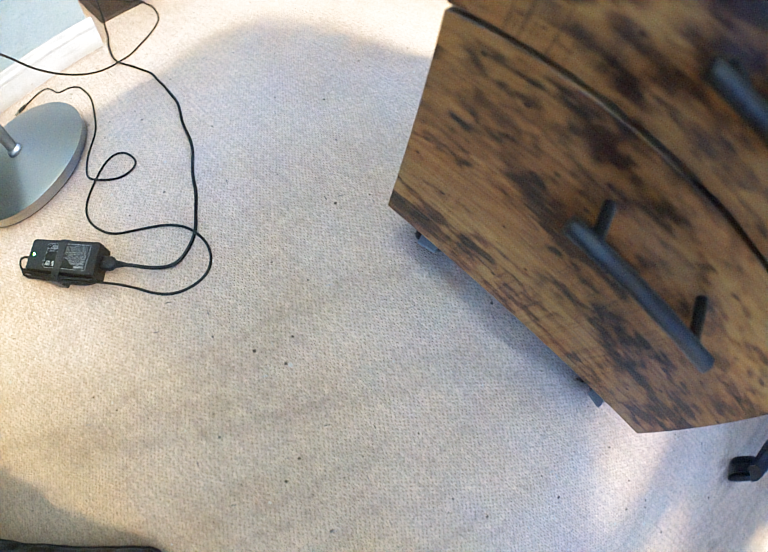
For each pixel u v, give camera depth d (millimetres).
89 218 470
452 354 365
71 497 268
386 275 421
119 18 808
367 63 643
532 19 145
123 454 306
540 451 291
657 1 87
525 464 286
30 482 269
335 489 292
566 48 139
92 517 259
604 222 155
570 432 296
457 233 308
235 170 511
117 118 585
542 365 346
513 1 147
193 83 625
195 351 375
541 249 233
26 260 435
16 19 542
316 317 396
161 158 528
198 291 414
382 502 282
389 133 544
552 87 159
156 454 309
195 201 478
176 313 399
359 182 495
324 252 439
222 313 400
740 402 105
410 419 329
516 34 158
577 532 223
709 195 109
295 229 458
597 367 236
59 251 409
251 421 334
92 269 398
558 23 135
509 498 267
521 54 163
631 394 210
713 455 214
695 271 127
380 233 451
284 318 396
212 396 348
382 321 391
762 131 53
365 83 610
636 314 179
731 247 101
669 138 115
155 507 275
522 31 154
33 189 468
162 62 670
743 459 167
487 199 253
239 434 326
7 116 621
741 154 82
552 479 269
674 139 113
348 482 296
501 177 229
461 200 278
